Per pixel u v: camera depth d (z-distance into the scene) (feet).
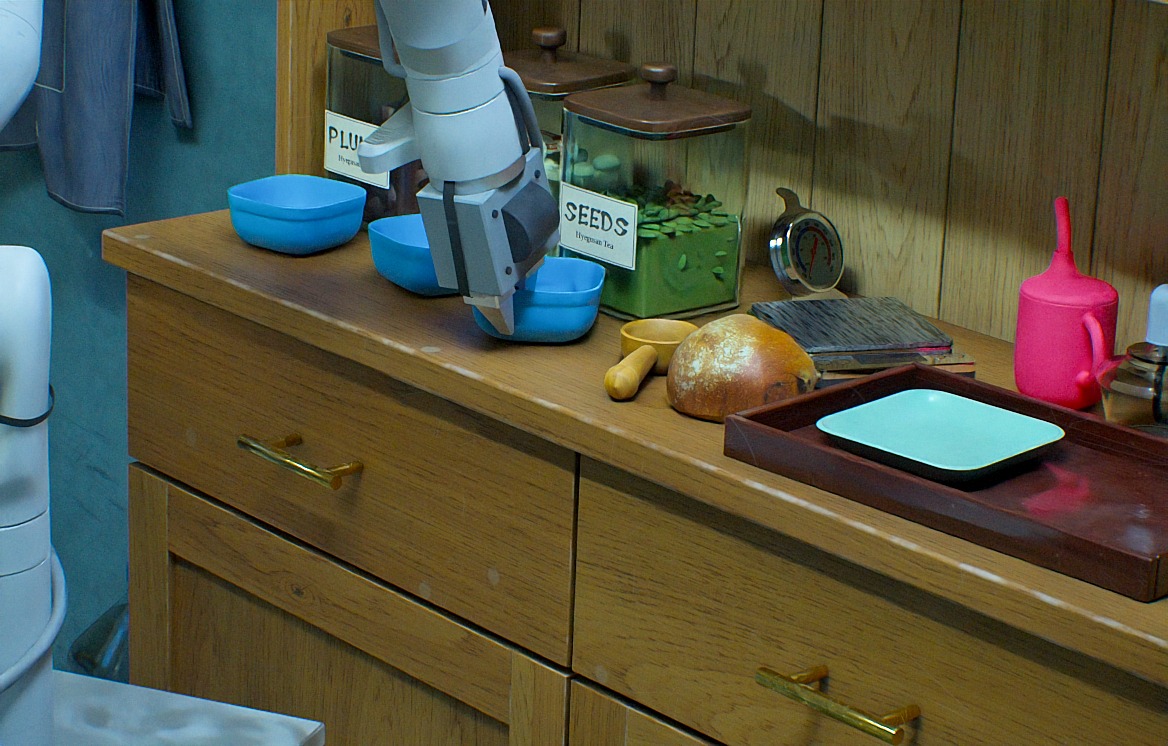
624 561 6.689
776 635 6.349
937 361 6.969
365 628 7.501
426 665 7.329
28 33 5.951
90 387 10.778
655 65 7.342
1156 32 6.829
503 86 6.733
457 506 7.124
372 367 7.209
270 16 9.548
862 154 7.604
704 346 6.635
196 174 10.023
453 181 6.784
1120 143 6.964
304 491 7.603
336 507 7.507
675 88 7.543
